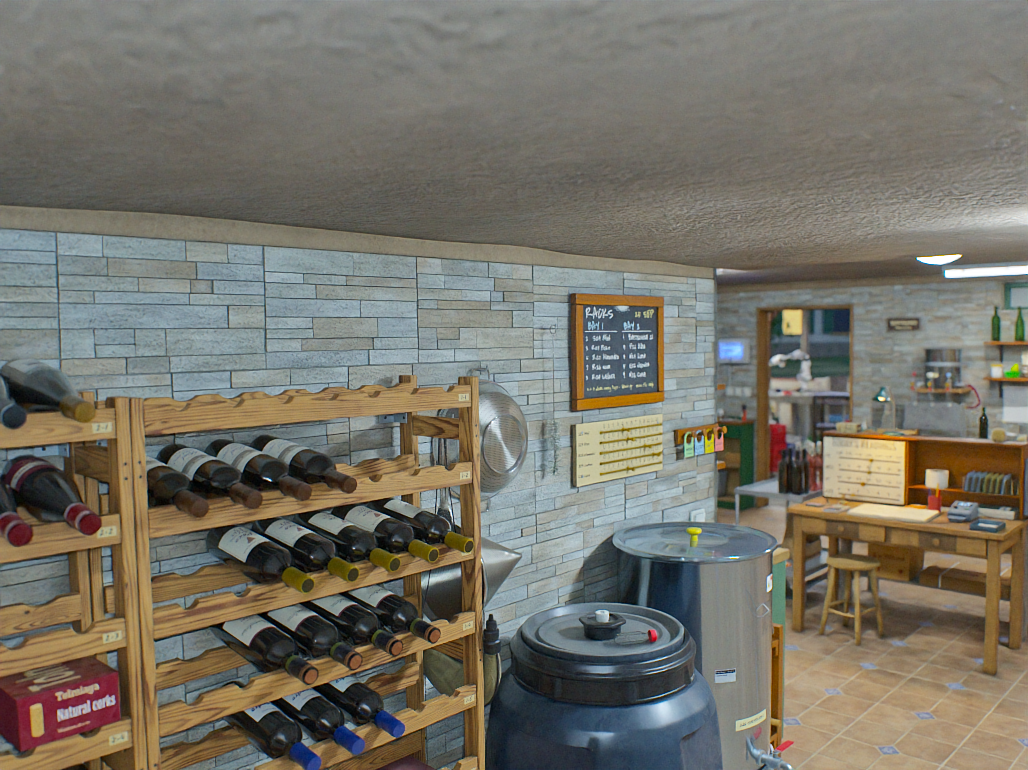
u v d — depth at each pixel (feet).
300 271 5.986
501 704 6.591
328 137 3.356
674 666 6.315
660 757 6.062
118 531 4.281
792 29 2.316
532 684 6.431
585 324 8.117
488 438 6.937
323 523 5.716
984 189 4.883
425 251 6.804
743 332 29.663
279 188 4.567
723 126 3.348
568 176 4.352
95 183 4.217
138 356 5.205
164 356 5.323
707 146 3.680
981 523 15.150
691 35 2.339
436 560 5.800
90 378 5.002
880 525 15.812
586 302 8.080
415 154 3.774
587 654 6.251
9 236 4.663
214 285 5.531
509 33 2.239
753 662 7.702
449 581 6.734
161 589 5.075
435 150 3.704
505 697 6.603
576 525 8.212
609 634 6.714
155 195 4.610
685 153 3.817
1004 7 2.154
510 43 2.324
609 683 6.155
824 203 5.471
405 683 6.428
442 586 6.705
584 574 8.308
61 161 3.768
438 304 6.900
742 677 7.642
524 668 6.511
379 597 5.870
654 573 7.692
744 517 28.037
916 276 25.615
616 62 2.565
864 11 2.181
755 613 7.691
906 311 25.861
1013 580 15.742
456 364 7.048
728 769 7.640
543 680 6.343
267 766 4.919
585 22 2.184
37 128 3.241
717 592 7.537
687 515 9.561
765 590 7.794
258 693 4.863
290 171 4.049
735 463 29.335
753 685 7.715
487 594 6.167
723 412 30.341
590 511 8.356
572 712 6.174
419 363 6.795
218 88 2.696
